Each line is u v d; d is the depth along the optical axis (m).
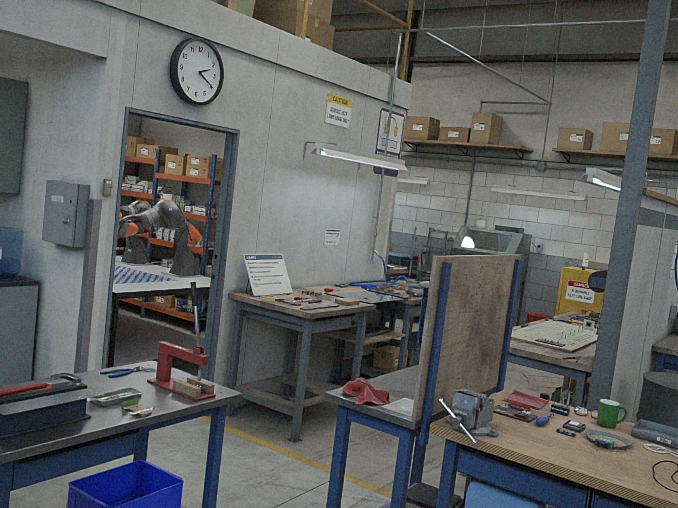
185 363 6.140
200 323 7.882
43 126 4.124
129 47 3.875
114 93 3.839
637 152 3.683
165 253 8.318
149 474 3.043
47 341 4.105
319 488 3.896
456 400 2.407
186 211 7.433
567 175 8.784
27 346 4.100
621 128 8.138
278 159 5.079
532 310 9.053
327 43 6.123
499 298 3.014
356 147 5.899
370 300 5.274
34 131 4.181
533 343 4.270
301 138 5.265
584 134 8.387
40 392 2.276
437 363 2.533
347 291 5.619
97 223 3.871
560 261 8.838
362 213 6.132
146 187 7.836
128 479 3.033
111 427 2.361
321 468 4.180
